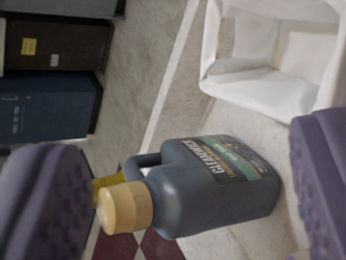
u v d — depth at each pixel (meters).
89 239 4.056
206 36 0.582
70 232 0.066
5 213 0.059
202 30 0.731
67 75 3.416
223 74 0.598
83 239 0.073
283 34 0.612
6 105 3.063
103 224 0.580
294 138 0.067
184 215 0.570
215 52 0.584
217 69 0.601
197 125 0.860
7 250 0.054
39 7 2.631
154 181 0.589
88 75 3.532
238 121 0.754
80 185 0.074
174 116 0.846
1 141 3.263
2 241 0.055
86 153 3.935
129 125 3.063
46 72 3.357
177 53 0.766
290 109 0.471
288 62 0.614
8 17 2.804
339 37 0.399
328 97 0.415
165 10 2.499
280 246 0.687
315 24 0.574
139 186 0.575
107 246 3.647
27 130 3.306
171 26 2.454
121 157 3.234
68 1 2.692
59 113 3.338
